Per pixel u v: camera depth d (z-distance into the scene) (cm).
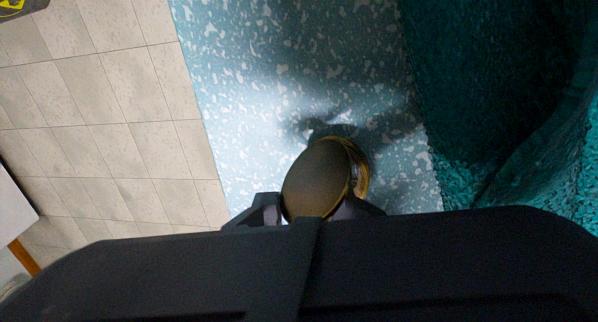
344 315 7.2
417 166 16.4
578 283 6.9
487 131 12.5
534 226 8.9
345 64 14.6
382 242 9.0
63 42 128.5
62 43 128.9
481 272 7.5
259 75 16.0
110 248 10.5
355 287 7.6
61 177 178.7
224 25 15.1
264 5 14.2
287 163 18.5
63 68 135.8
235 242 9.9
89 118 147.7
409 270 7.9
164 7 109.1
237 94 16.9
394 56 13.8
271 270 7.1
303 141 17.4
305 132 17.1
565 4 10.2
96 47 125.5
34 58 137.1
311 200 13.5
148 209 172.9
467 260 8.0
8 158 182.6
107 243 10.8
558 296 6.8
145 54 121.2
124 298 8.2
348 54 14.3
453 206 14.6
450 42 11.1
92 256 10.1
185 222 170.3
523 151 10.9
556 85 11.7
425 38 11.3
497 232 8.8
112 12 115.4
